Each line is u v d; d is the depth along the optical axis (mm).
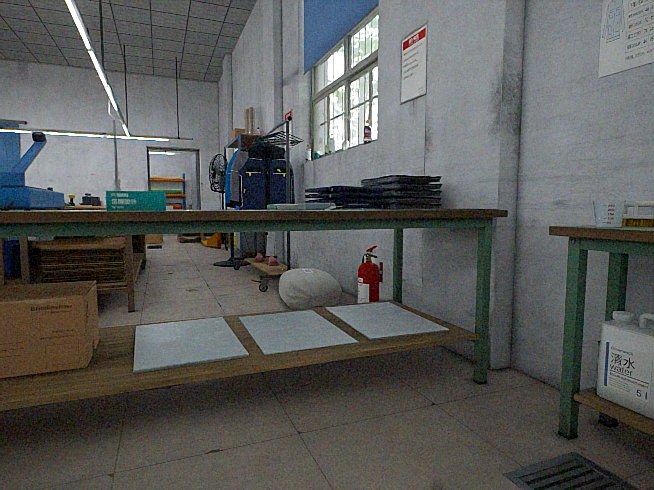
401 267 2371
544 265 1770
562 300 1696
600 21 1515
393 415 1506
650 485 1127
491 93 1860
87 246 2983
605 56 1499
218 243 7547
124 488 1115
